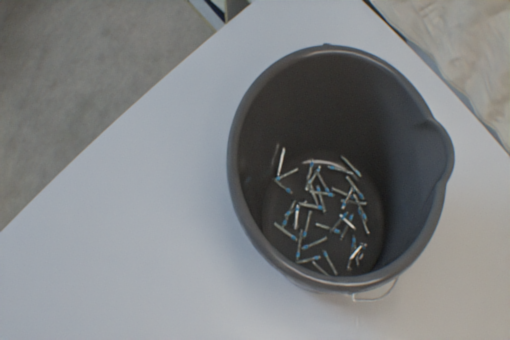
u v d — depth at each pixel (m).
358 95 0.901
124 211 1.008
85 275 0.958
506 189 1.012
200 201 1.014
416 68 1.126
